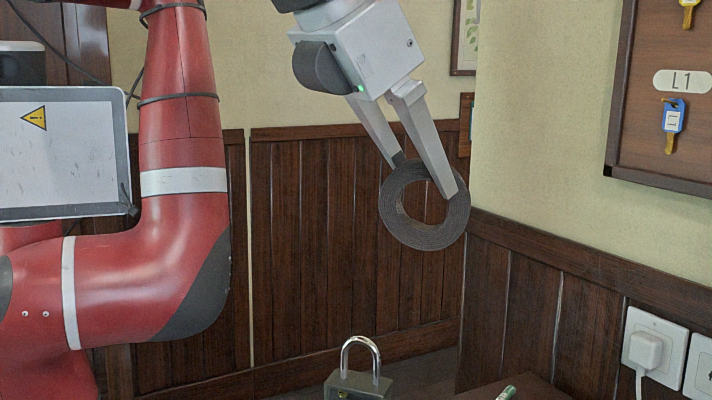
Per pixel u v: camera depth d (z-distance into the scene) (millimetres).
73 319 687
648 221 809
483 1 1034
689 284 757
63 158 755
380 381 750
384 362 2600
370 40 465
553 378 983
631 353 802
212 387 2217
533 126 966
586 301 906
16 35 1584
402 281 2567
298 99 2157
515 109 996
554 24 910
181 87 750
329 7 463
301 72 498
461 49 2452
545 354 989
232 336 2224
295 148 2187
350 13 469
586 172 887
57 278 683
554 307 962
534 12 940
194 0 768
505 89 1011
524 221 1004
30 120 733
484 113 1060
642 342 786
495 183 1055
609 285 859
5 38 1578
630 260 833
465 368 1172
